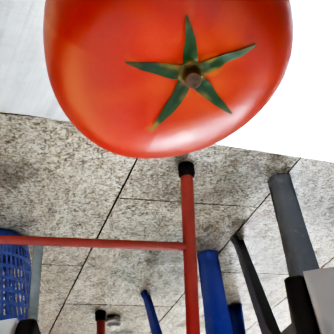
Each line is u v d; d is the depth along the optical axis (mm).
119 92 171
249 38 169
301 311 68
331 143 304
